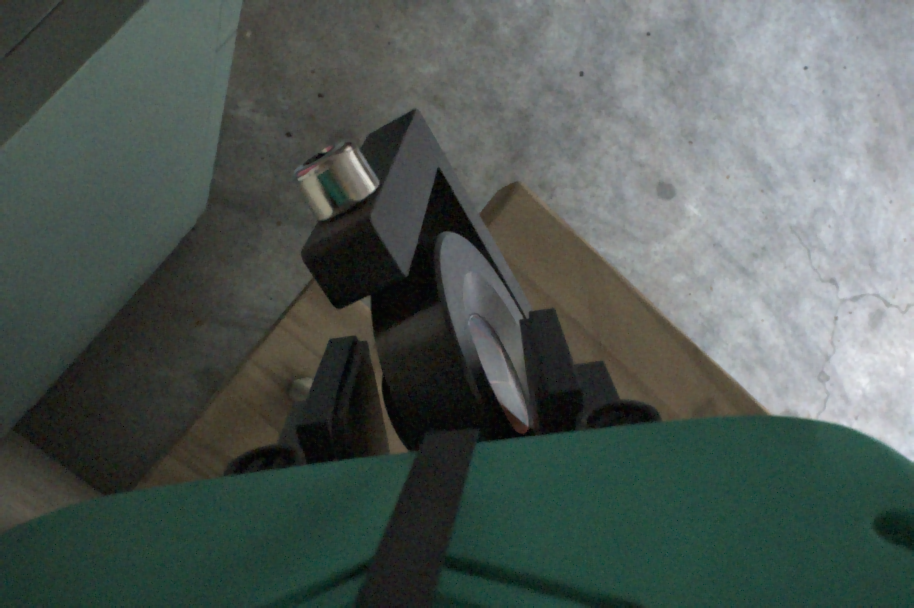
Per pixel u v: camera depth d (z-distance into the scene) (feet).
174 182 2.023
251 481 0.290
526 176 4.132
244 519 0.266
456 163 4.026
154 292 3.603
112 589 0.243
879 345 4.742
